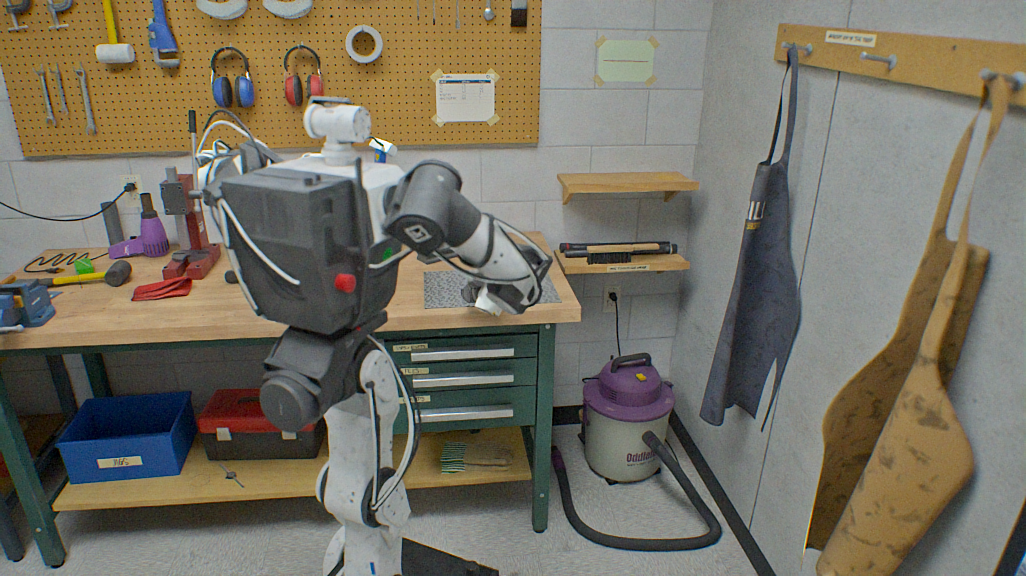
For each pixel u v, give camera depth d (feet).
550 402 6.889
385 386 4.734
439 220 3.763
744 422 7.233
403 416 6.733
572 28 7.430
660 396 8.242
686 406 8.910
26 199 7.357
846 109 5.206
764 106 6.492
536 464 7.189
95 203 7.485
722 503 7.889
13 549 6.915
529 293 4.513
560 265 8.109
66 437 7.112
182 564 7.074
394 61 7.239
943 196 3.895
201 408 8.719
